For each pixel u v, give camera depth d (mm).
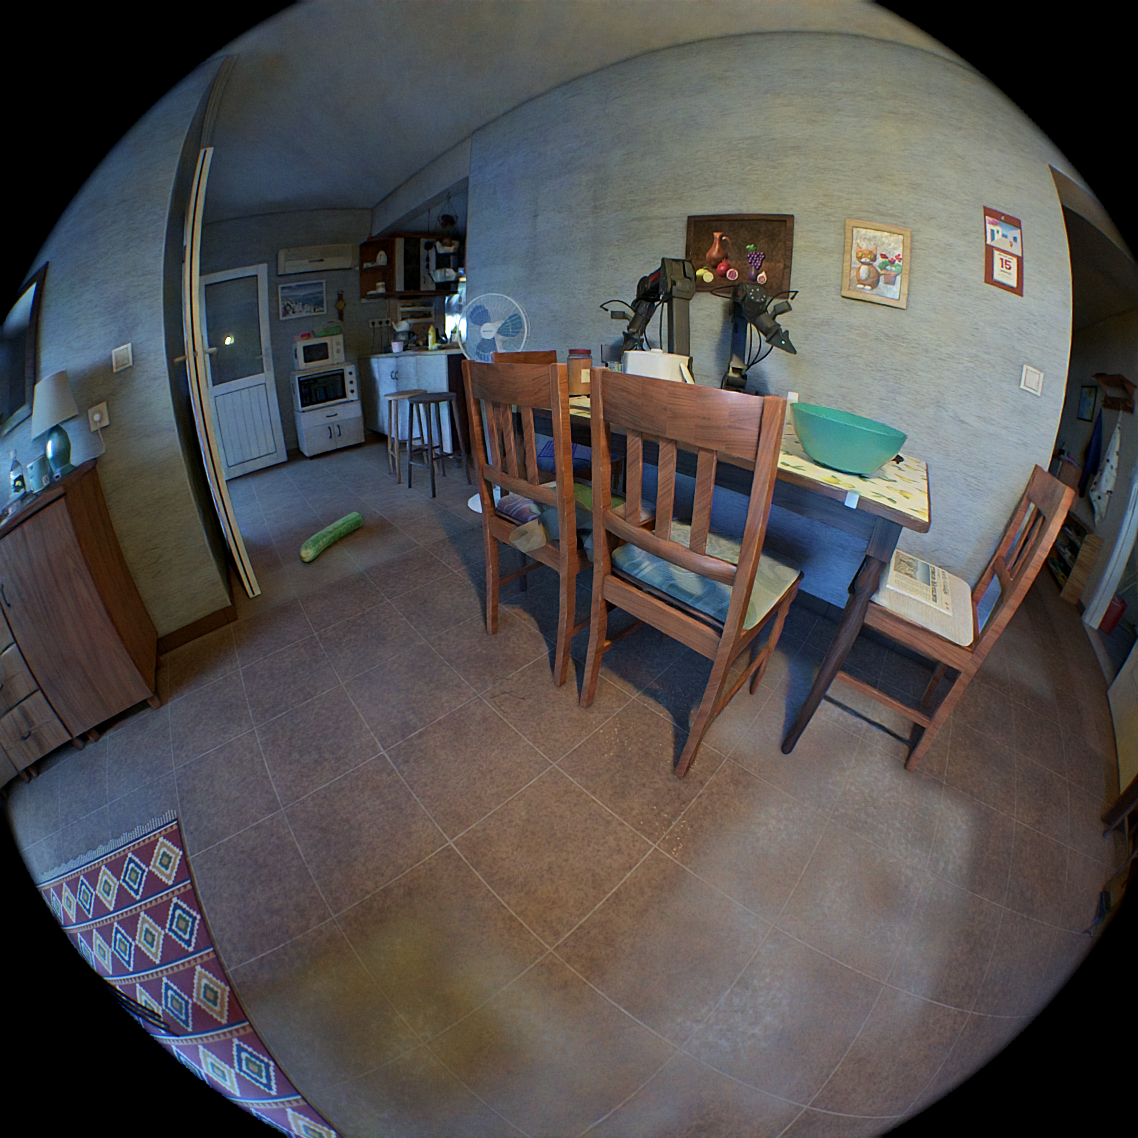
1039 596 1792
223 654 1210
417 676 1250
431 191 2311
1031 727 949
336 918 589
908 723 1082
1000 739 945
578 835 845
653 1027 466
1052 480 584
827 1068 304
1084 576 1586
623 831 856
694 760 1031
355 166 1944
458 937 613
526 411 903
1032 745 879
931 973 410
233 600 1459
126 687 771
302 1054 284
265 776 848
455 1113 268
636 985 547
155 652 1007
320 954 507
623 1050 425
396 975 515
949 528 1116
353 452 3583
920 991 383
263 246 2408
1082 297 1078
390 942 575
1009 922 410
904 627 862
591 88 1208
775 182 1029
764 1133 192
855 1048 324
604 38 835
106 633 694
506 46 876
